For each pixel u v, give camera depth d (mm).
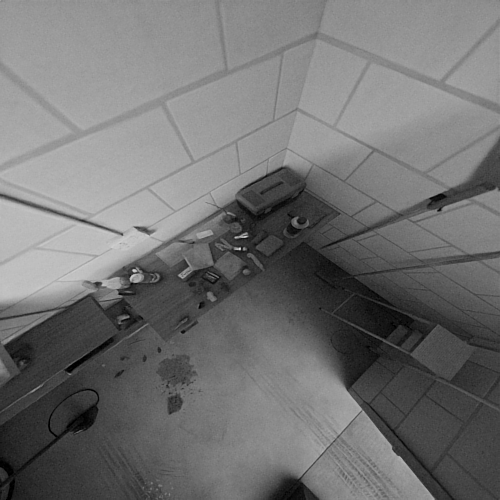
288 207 1060
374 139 612
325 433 1373
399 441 944
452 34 356
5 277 535
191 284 786
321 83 580
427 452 885
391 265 1172
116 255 797
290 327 1630
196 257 937
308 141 802
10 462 1308
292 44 473
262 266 928
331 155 781
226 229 1007
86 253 667
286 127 773
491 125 417
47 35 245
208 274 912
